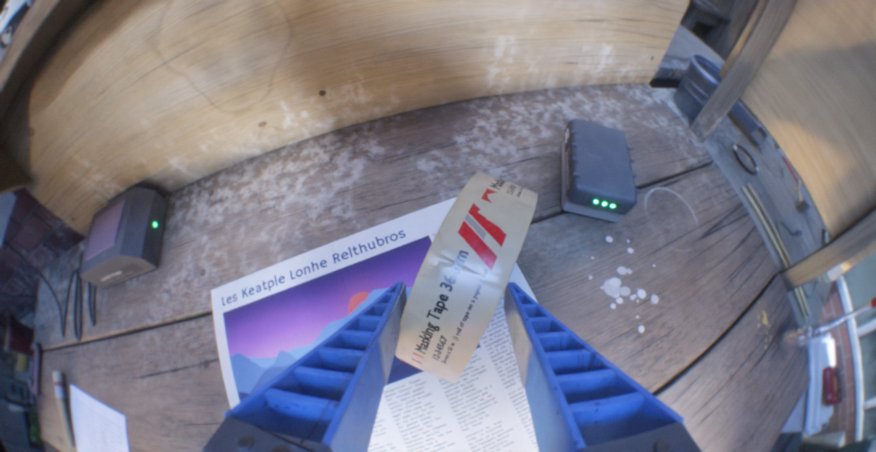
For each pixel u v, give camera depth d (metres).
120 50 0.121
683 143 0.350
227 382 0.195
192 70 0.189
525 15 0.268
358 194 0.291
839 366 0.460
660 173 0.317
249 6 0.170
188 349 0.205
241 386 0.195
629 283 0.248
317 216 0.279
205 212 0.280
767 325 0.213
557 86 0.382
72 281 0.213
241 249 0.259
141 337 0.201
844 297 0.522
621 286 0.247
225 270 0.247
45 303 0.176
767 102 0.245
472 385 0.208
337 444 0.052
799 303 0.253
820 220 0.346
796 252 0.304
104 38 0.098
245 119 0.268
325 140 0.329
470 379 0.211
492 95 0.368
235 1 0.159
